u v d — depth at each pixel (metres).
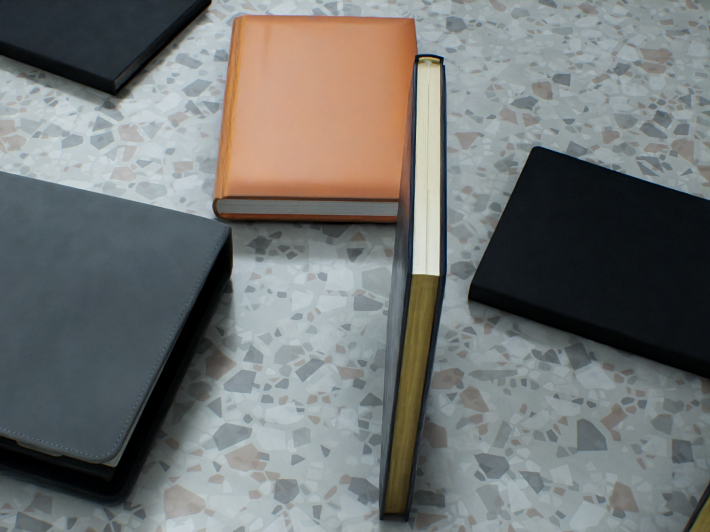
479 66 0.933
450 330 0.744
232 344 0.731
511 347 0.736
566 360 0.731
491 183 0.839
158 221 0.731
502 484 0.667
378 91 0.858
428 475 0.670
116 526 0.638
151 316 0.678
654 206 0.805
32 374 0.646
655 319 0.734
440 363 0.726
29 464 0.658
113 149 0.850
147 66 0.919
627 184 0.820
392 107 0.846
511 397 0.710
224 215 0.797
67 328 0.670
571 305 0.740
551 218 0.792
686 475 0.673
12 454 0.662
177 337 0.716
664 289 0.751
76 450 0.613
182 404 0.698
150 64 0.921
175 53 0.931
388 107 0.846
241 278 0.768
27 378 0.644
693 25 0.990
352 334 0.739
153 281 0.697
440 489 0.663
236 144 0.813
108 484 0.652
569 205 0.802
